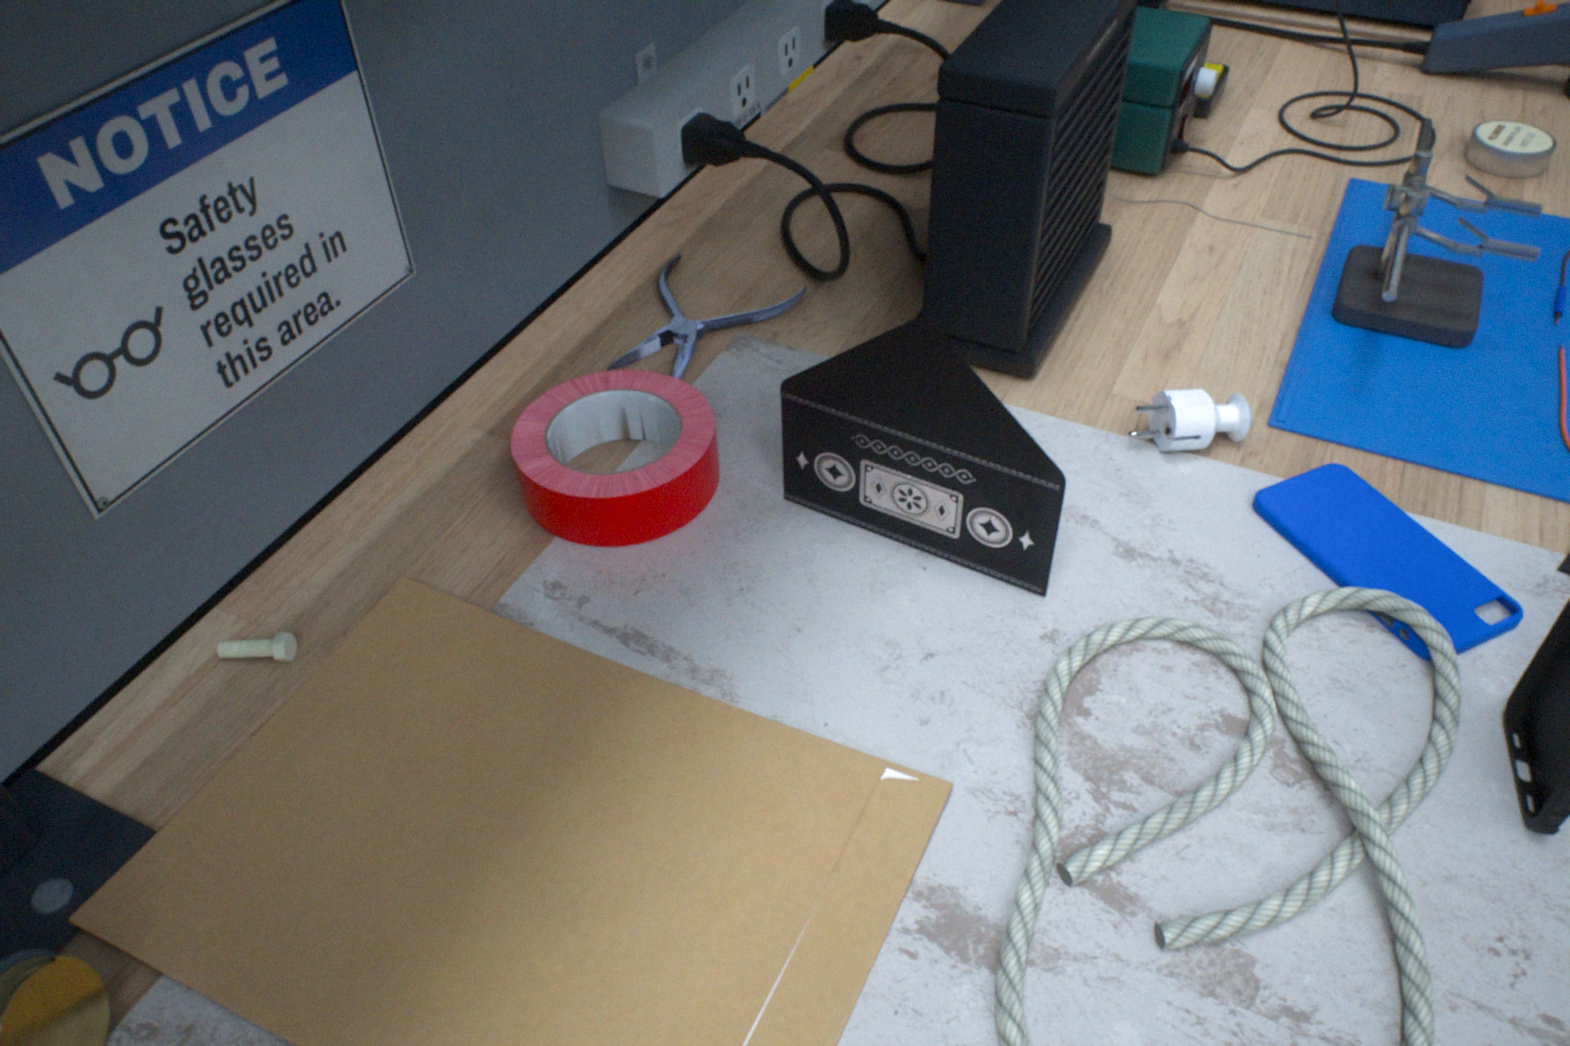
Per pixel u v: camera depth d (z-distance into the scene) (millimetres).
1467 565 663
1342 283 848
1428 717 601
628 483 680
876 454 661
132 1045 496
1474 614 637
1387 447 745
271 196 567
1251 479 730
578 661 635
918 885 541
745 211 975
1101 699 613
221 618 667
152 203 512
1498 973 506
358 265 631
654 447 764
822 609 661
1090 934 522
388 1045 488
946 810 568
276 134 559
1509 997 498
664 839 557
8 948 525
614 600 670
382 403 684
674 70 835
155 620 583
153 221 515
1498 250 780
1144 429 767
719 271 911
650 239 947
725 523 712
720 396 800
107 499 534
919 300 877
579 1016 498
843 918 527
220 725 614
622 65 798
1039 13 741
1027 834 558
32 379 487
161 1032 500
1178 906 531
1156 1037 490
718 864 548
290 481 637
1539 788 563
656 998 503
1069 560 684
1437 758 570
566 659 636
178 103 509
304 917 531
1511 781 573
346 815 569
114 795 585
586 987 507
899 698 616
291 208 580
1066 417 777
